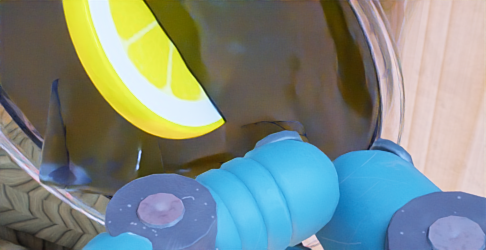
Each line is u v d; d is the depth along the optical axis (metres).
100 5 0.214
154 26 0.224
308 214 0.177
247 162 0.178
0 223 0.496
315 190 0.177
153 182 0.174
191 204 0.171
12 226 0.494
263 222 0.174
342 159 0.194
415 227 0.179
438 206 0.182
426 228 0.179
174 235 0.166
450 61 0.370
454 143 0.389
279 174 0.176
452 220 0.179
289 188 0.175
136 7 0.221
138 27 0.220
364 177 0.188
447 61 0.371
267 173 0.176
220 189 0.173
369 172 0.188
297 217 0.176
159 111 0.219
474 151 0.388
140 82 0.217
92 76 0.214
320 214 0.179
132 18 0.219
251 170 0.176
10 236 0.497
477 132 0.383
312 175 0.177
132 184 0.174
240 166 0.177
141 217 0.168
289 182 0.176
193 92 0.228
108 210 0.170
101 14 0.213
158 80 0.221
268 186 0.174
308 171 0.177
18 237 0.497
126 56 0.216
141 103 0.216
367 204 0.185
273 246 0.176
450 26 0.362
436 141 0.392
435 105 0.383
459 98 0.378
